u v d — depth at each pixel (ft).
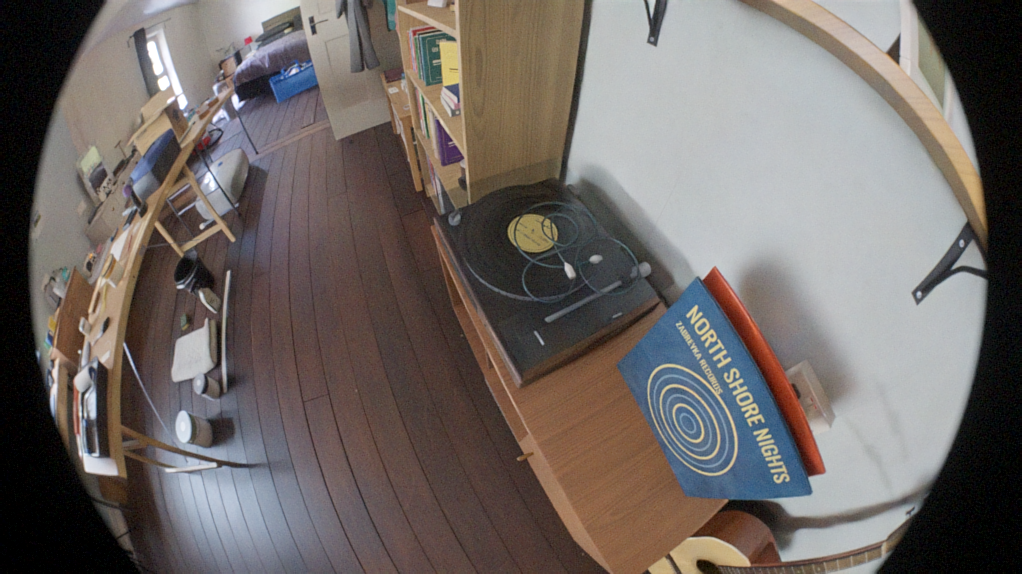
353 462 2.990
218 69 11.228
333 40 4.956
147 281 4.150
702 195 1.592
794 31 0.615
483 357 3.216
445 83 3.040
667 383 1.329
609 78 1.890
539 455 1.732
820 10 0.249
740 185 1.310
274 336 3.876
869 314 0.675
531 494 2.915
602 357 1.897
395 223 5.254
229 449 2.665
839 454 0.757
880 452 0.436
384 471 2.977
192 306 3.973
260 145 7.286
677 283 2.052
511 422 2.817
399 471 2.998
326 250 4.881
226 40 10.145
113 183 3.064
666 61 1.395
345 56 5.423
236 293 4.255
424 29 3.004
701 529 1.434
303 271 4.609
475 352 3.246
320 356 3.784
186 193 6.186
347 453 3.049
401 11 2.921
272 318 4.050
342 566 2.059
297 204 5.581
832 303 0.902
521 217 1.977
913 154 0.292
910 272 0.418
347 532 2.395
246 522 2.035
